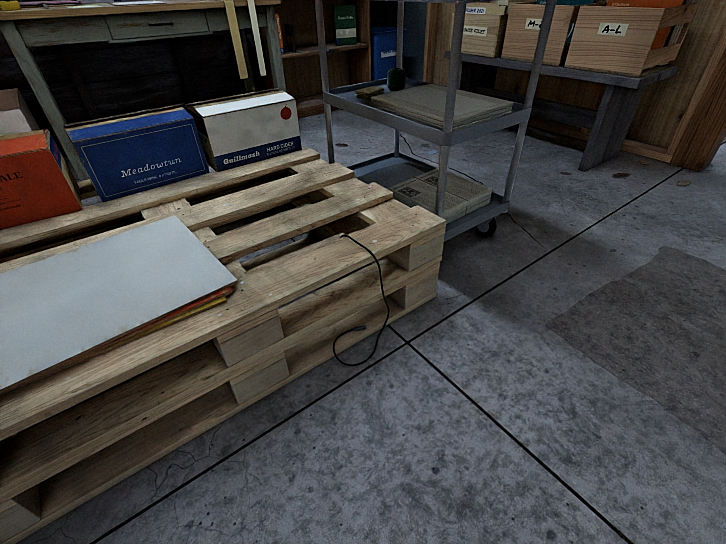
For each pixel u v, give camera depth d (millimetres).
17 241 1058
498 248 1463
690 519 733
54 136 2369
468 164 2113
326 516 750
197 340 752
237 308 812
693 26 1850
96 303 799
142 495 790
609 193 1799
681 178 1906
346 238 1019
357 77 3178
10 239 1055
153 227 1042
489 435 873
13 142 1058
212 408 921
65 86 2293
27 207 1104
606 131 1919
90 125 1178
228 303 825
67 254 947
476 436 872
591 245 1464
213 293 826
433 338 1109
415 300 1186
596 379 986
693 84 1929
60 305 797
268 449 860
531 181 1922
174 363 852
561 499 765
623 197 1764
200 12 1952
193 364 848
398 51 1549
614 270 1339
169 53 2517
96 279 864
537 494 773
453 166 2096
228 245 1005
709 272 1321
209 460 843
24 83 2179
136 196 1249
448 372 1013
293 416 925
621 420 895
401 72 1462
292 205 1781
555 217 1636
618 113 1903
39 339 722
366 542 714
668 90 2016
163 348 728
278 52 2261
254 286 868
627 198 1755
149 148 1230
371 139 2475
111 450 845
